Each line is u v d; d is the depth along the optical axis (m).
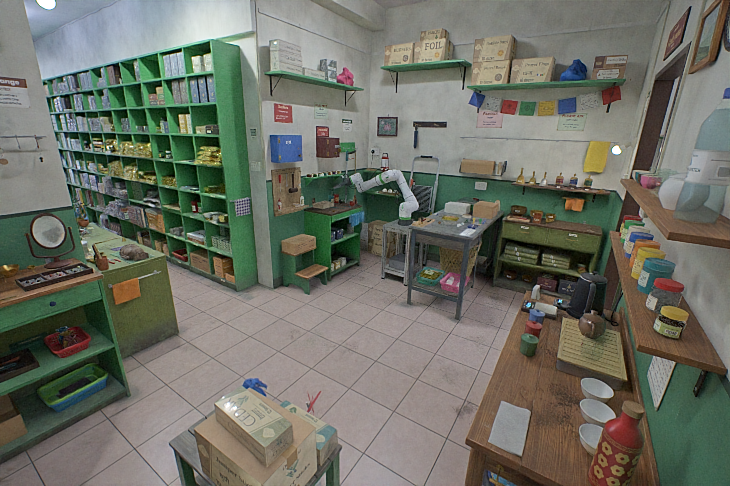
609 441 0.806
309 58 3.346
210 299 3.282
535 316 1.578
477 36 3.490
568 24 3.046
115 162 4.387
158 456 1.680
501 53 3.174
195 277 3.763
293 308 3.159
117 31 3.947
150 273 2.444
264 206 3.299
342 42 3.694
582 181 3.295
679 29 1.745
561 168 3.368
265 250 3.465
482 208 3.393
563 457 0.943
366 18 3.678
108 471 1.593
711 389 0.701
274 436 1.030
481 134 3.715
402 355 2.524
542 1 3.110
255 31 2.788
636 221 1.443
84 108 4.467
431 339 2.732
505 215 3.788
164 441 1.764
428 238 3.033
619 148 2.613
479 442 0.987
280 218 3.432
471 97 3.663
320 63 3.395
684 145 1.285
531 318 1.597
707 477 0.637
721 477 0.593
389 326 2.904
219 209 3.582
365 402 2.070
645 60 2.817
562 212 3.461
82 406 1.881
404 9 3.836
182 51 2.969
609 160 3.132
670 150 1.482
